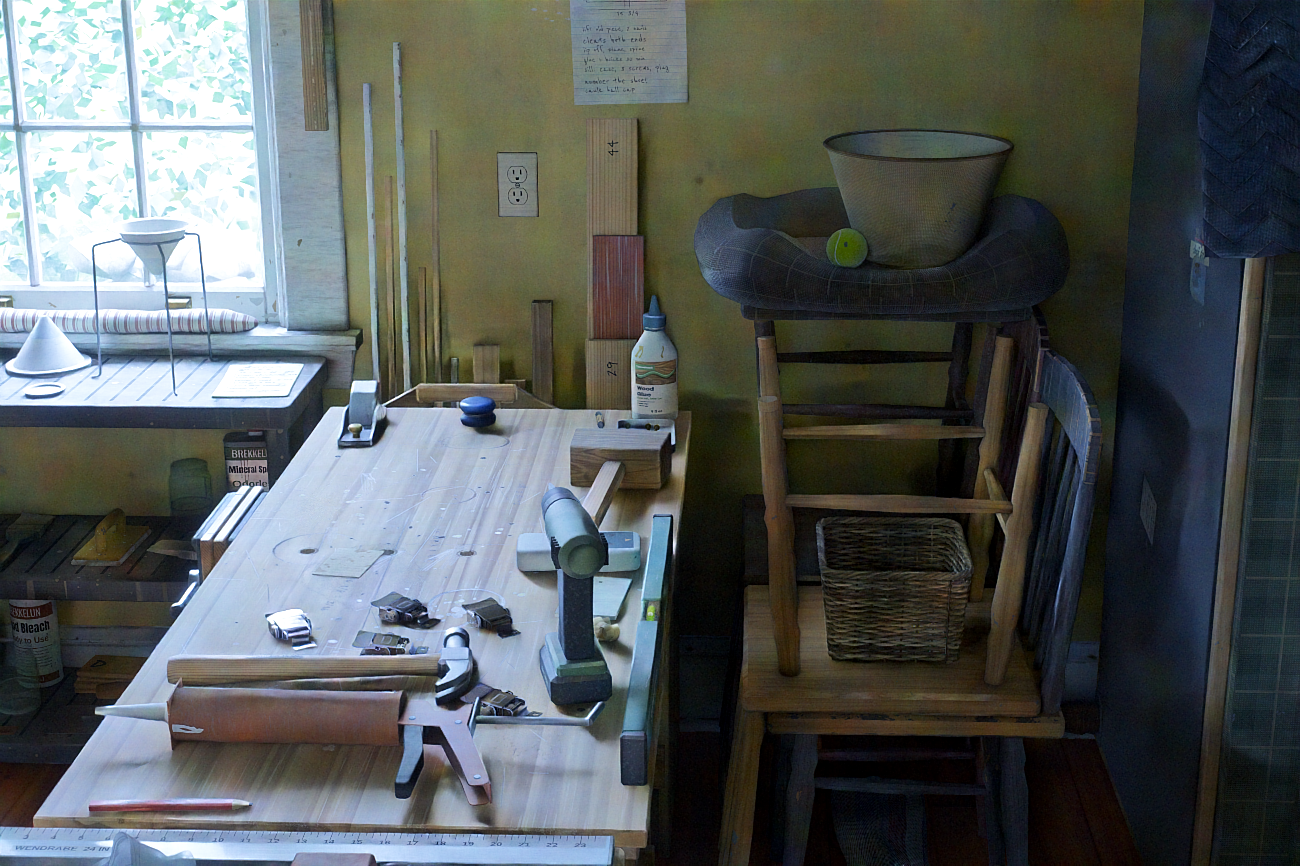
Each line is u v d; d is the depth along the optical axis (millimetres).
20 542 3470
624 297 3384
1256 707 2681
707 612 3662
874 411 3078
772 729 2741
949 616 2775
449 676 1991
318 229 3458
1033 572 2969
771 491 2667
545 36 3353
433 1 3346
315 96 3341
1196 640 2781
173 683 2018
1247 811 2729
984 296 2957
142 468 3636
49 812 1768
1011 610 2691
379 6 3353
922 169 2979
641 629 2033
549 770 1842
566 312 3500
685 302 3483
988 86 3338
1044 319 3136
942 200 3012
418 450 2786
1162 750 2994
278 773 1839
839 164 3070
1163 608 3001
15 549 3432
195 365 3457
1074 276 3430
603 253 3369
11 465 3649
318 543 2428
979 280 2951
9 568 3372
